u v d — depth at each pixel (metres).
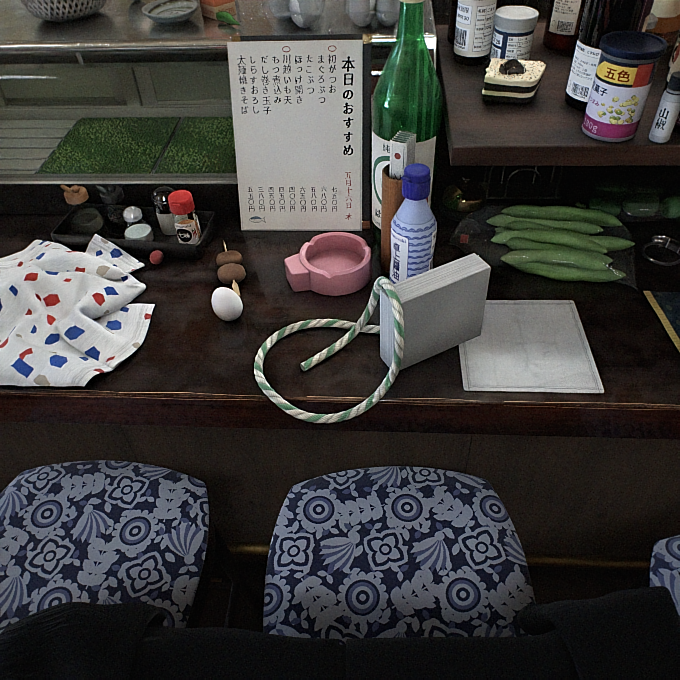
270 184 1.050
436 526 0.980
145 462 1.328
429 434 1.197
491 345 0.859
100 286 0.907
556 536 1.452
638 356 0.837
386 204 0.899
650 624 0.571
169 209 1.033
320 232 1.074
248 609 1.550
